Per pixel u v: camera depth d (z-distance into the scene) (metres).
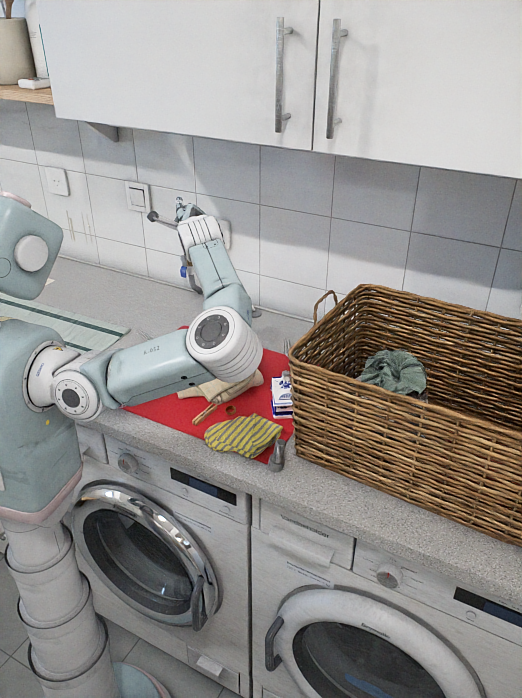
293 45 0.929
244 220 1.551
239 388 1.280
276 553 1.207
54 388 0.803
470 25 0.801
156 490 1.314
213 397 1.262
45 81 1.457
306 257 1.513
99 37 1.095
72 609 1.097
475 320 1.156
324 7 0.880
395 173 1.298
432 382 1.265
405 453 0.977
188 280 1.750
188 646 1.613
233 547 1.273
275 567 1.232
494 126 0.846
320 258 1.494
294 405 1.089
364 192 1.354
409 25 0.837
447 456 0.932
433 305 1.192
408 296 1.214
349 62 0.900
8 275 0.749
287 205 1.468
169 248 1.726
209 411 1.232
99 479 1.413
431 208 1.297
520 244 1.241
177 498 1.288
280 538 1.132
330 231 1.444
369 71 0.892
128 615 1.708
